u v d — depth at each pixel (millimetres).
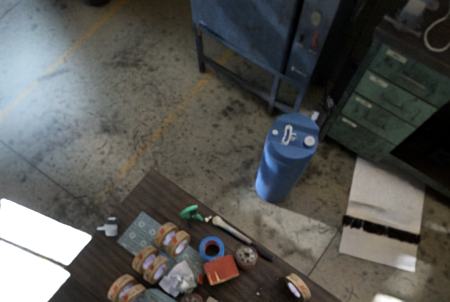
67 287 1032
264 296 963
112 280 977
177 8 2366
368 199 1956
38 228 1919
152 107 2141
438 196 1966
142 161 2035
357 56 1913
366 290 1816
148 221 1026
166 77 2204
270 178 1590
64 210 1949
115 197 1970
